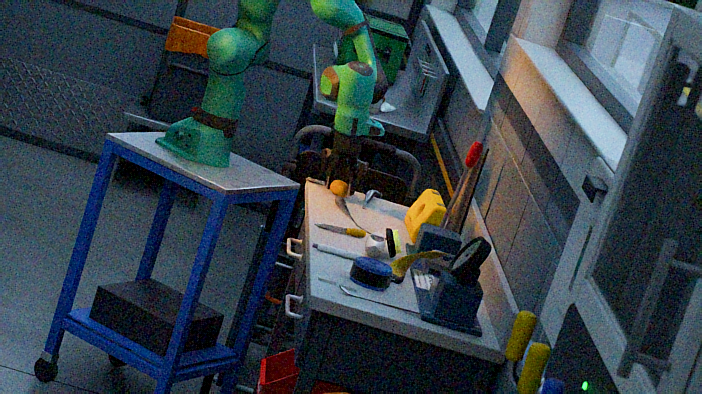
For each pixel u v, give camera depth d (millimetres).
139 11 7637
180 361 5071
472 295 3936
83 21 7639
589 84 4404
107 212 7102
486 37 6286
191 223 7330
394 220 4758
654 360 1594
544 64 4583
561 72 4535
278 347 4988
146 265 5429
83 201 7145
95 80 7700
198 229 7277
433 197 4652
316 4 4802
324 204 4686
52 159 7611
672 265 1572
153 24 7651
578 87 4360
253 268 5362
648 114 1959
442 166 5519
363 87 4674
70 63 7679
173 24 7327
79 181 7411
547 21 4957
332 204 4714
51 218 6788
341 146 4734
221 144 5058
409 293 4119
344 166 4772
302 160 5300
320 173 5309
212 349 5252
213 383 5634
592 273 1999
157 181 7795
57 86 7698
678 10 1945
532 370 1878
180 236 7098
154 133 5223
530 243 4038
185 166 4958
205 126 5044
